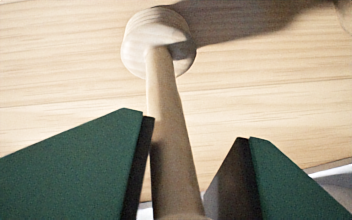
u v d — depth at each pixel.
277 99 0.154
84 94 0.148
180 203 0.050
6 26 0.131
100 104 0.150
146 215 0.175
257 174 0.057
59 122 0.153
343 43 0.143
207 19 0.135
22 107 0.149
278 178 0.056
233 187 0.058
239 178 0.057
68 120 0.153
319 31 0.140
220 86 0.149
